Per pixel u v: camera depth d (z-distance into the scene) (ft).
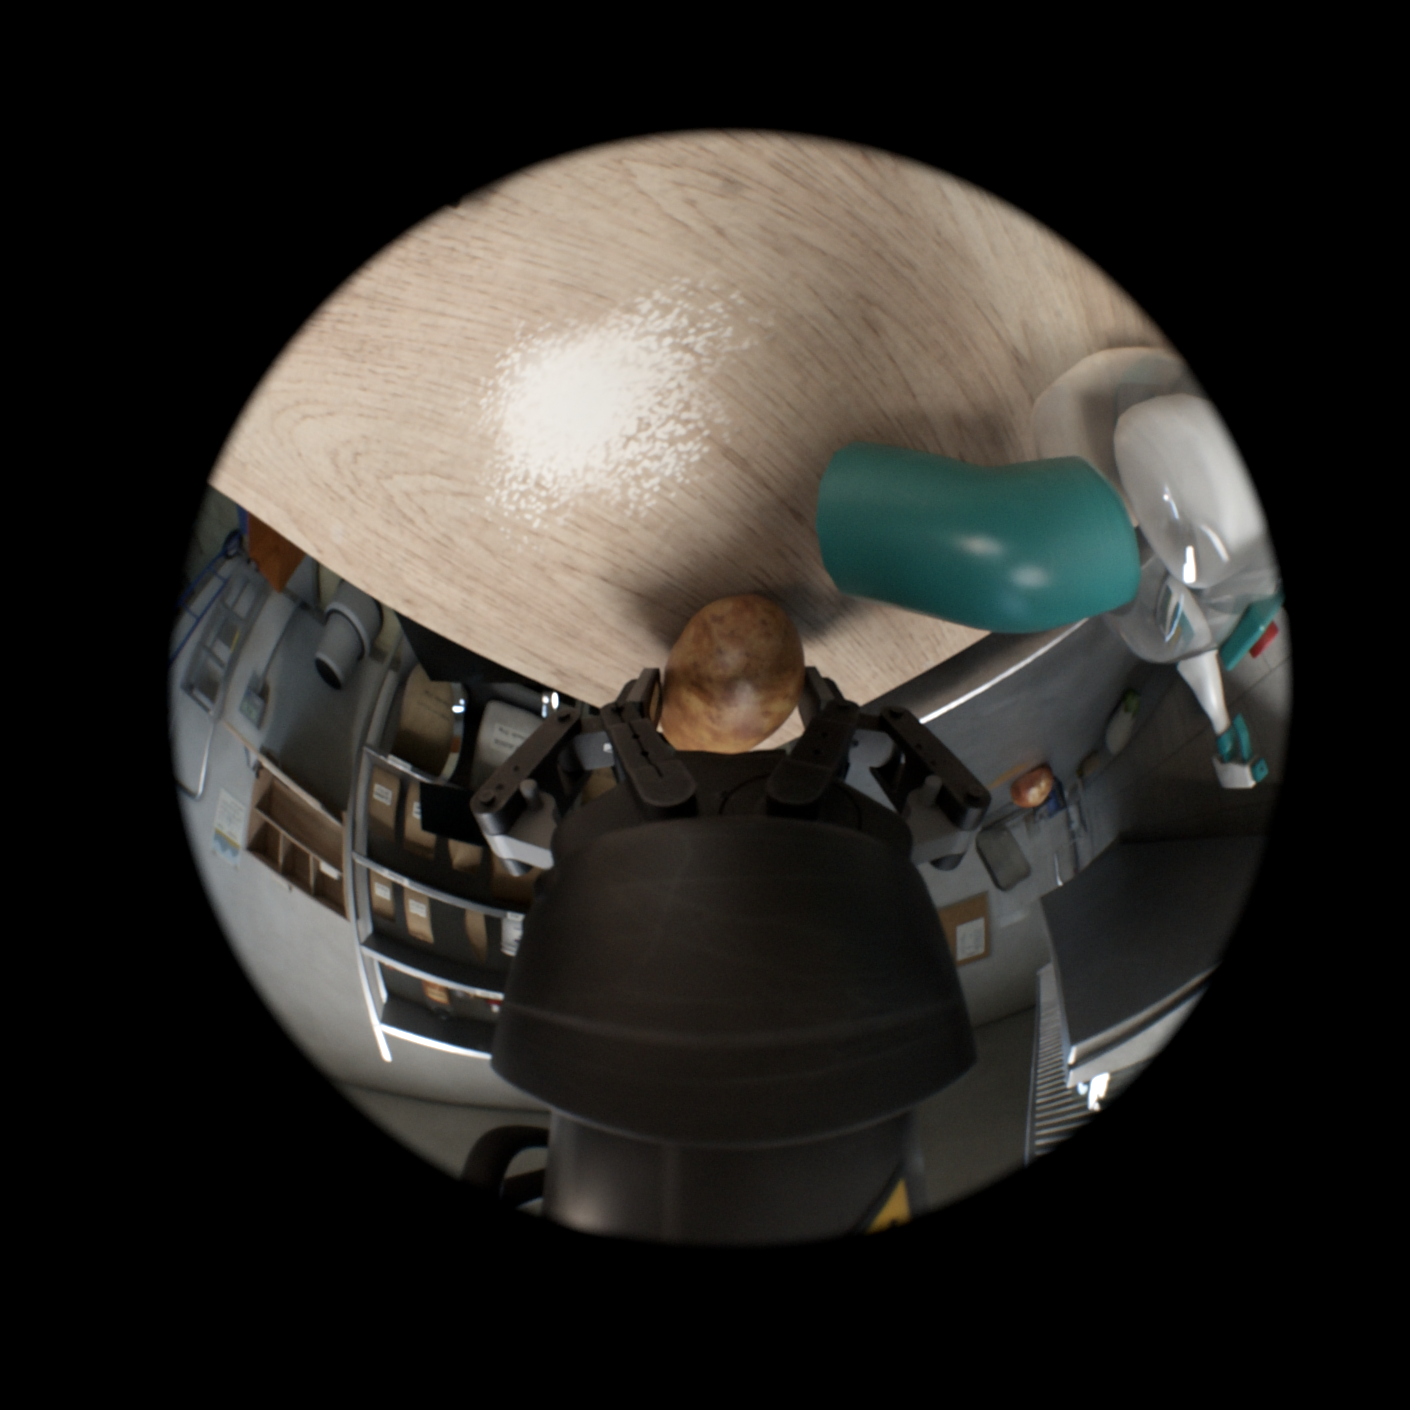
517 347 0.175
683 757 0.339
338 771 2.557
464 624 0.514
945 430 0.309
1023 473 0.167
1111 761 1.976
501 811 0.253
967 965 4.798
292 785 0.914
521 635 0.561
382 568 0.357
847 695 0.799
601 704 0.748
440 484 0.296
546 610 0.526
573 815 0.261
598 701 0.739
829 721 0.354
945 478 0.208
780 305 0.186
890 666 0.724
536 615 0.531
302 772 1.733
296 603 1.909
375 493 0.239
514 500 0.362
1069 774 2.471
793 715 0.847
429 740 3.606
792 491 0.409
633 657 0.640
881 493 0.244
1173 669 0.530
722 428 0.333
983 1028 3.023
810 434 0.341
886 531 0.251
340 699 2.959
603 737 0.407
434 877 3.418
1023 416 0.238
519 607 0.511
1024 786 1.553
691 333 0.221
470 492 0.328
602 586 0.506
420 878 3.187
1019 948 4.012
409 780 3.133
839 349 0.236
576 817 0.259
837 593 0.556
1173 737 0.593
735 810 0.273
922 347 0.204
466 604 0.481
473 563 0.422
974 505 0.193
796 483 0.399
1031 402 0.206
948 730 0.865
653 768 0.275
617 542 0.449
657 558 0.479
